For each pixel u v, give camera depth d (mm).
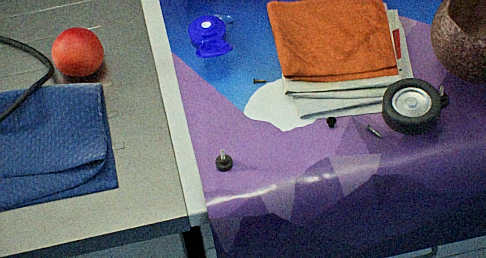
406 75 1193
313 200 1124
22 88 1192
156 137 1177
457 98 1174
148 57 1244
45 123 1184
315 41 1220
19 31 1284
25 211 1134
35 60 1255
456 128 1147
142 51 1251
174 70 1230
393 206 1149
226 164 1137
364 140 1150
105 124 1190
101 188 1141
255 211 1119
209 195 1122
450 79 1190
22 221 1127
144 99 1209
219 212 1115
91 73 1218
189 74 1224
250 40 1246
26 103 1186
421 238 1211
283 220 1130
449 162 1130
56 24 1286
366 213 1148
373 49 1206
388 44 1210
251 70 1220
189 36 1242
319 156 1140
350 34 1222
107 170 1154
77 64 1200
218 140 1167
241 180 1131
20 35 1280
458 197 1160
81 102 1178
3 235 1119
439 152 1131
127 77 1229
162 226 1122
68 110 1176
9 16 1298
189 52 1242
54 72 1242
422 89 1133
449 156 1130
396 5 1260
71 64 1200
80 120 1175
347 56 1203
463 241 1359
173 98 1206
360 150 1140
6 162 1165
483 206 1183
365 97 1174
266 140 1161
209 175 1140
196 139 1170
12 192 1144
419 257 1296
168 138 1175
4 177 1155
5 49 1269
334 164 1131
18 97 1185
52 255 1121
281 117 1178
